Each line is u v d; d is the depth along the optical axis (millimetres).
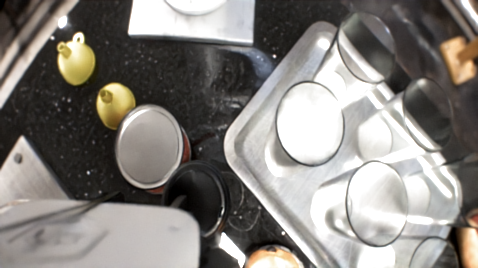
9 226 68
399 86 354
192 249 95
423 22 1388
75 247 76
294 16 353
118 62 332
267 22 350
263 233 323
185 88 334
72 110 322
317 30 334
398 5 1386
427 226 333
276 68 325
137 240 86
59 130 319
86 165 317
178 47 339
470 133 1341
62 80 325
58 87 324
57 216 96
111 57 332
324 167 331
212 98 335
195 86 335
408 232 330
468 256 306
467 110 1354
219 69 339
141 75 332
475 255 298
